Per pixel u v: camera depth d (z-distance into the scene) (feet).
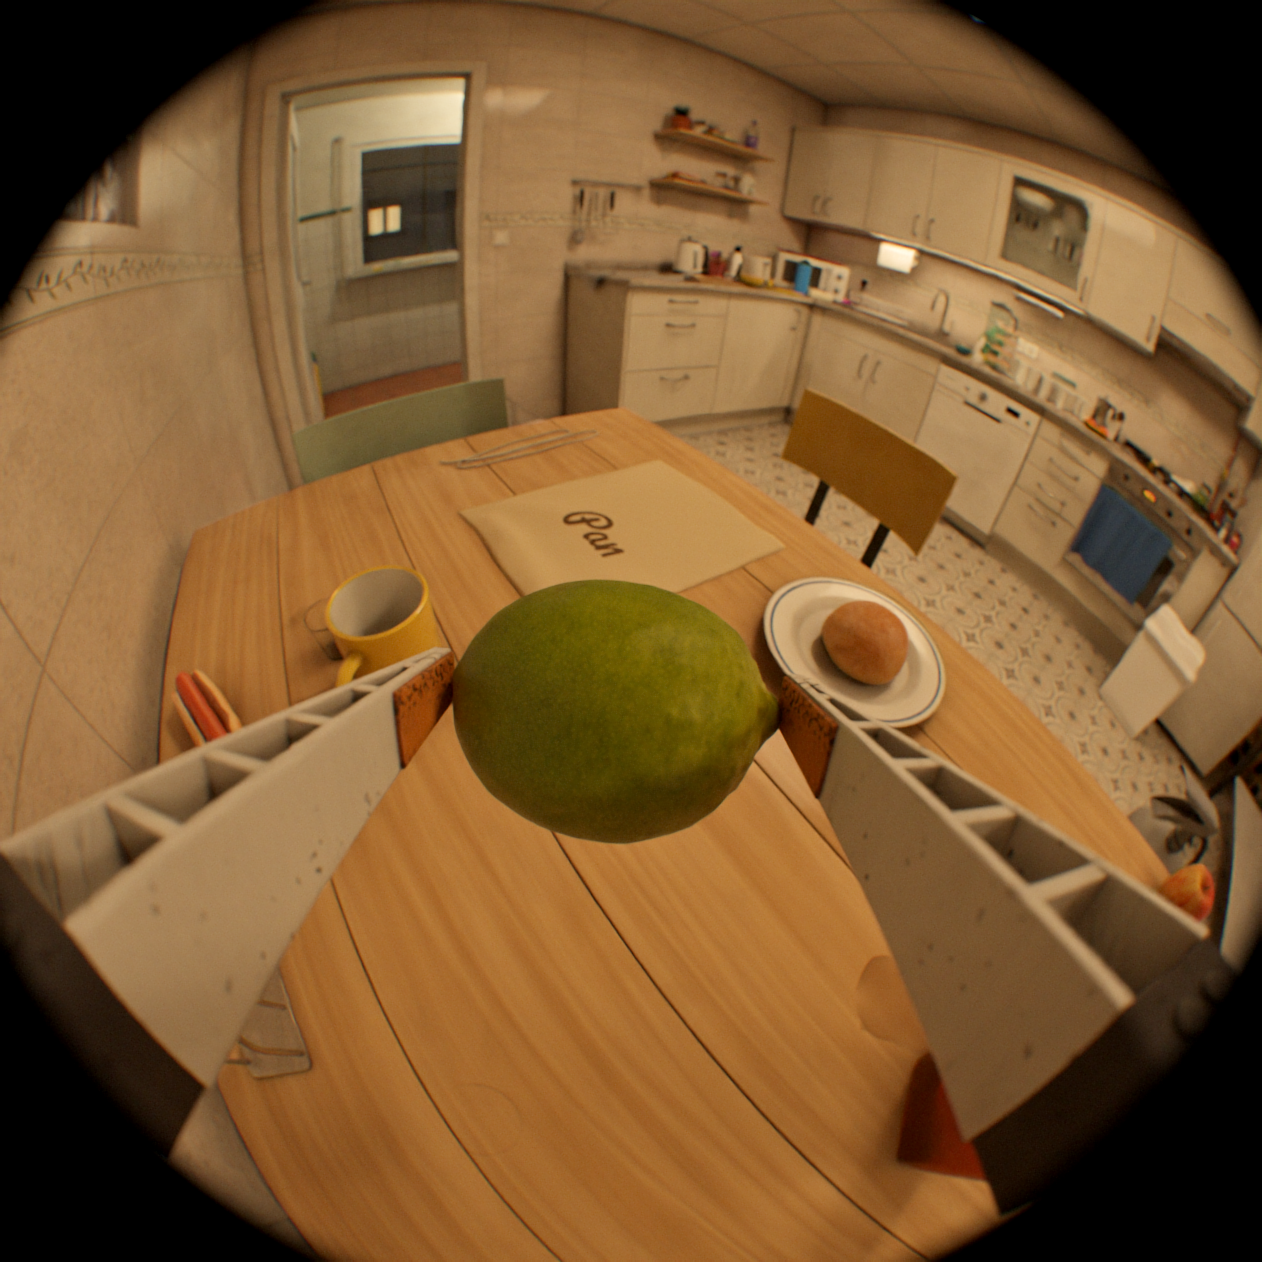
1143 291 2.833
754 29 3.129
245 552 1.667
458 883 0.925
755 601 1.649
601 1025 0.740
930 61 2.375
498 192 5.276
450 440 2.653
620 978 0.814
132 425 1.229
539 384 8.173
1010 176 3.573
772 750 1.232
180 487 1.831
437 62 3.012
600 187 5.947
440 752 1.152
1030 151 3.242
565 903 0.922
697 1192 0.465
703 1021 0.752
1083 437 4.605
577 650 0.269
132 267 0.942
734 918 0.916
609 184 5.875
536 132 4.717
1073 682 4.927
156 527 1.467
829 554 1.903
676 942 0.876
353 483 2.077
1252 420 1.957
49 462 0.616
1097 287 3.546
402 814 1.021
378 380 11.052
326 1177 0.361
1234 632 2.835
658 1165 0.517
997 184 3.880
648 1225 0.403
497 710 0.272
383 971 0.755
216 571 1.571
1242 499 2.630
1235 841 2.046
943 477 2.317
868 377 7.550
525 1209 0.416
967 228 4.906
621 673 0.262
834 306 7.272
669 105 5.070
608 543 1.814
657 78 4.536
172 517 1.676
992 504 6.452
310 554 1.674
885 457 2.659
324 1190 0.332
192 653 1.262
